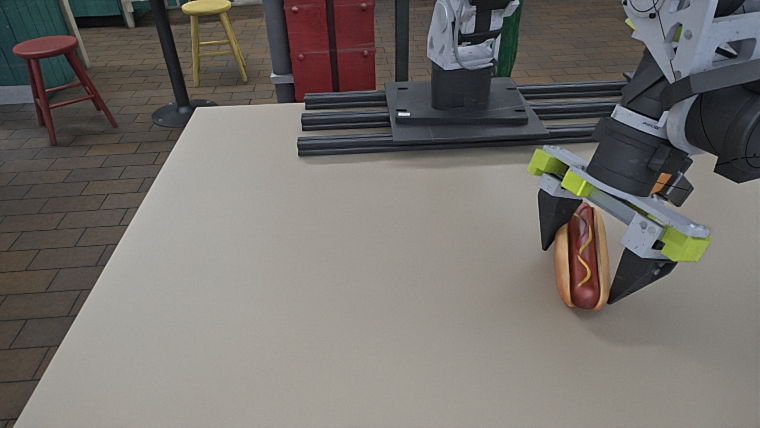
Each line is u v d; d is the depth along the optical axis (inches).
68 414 14.97
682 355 16.10
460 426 14.33
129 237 21.84
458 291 18.67
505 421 14.42
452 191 24.08
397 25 76.93
